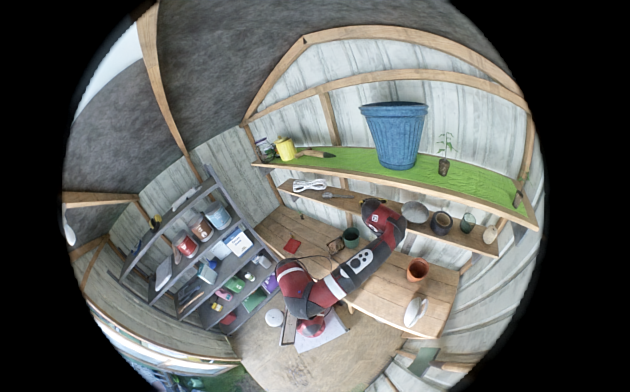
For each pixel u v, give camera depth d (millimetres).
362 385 364
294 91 727
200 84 406
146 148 444
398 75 291
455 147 328
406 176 358
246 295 1242
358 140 683
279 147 730
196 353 463
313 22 256
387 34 206
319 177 1099
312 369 698
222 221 1015
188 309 764
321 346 941
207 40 191
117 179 314
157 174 824
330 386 453
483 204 153
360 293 740
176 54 155
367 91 479
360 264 343
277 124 1032
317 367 713
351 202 789
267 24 237
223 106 769
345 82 443
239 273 1516
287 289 377
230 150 1310
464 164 282
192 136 837
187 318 856
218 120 925
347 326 1072
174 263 827
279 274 432
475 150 248
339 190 916
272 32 310
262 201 1725
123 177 370
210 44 219
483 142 197
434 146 408
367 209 484
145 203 742
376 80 359
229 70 446
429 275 603
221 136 1203
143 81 130
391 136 325
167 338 346
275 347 1001
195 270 1192
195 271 1192
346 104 593
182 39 115
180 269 755
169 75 216
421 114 236
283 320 411
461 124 260
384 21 156
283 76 700
